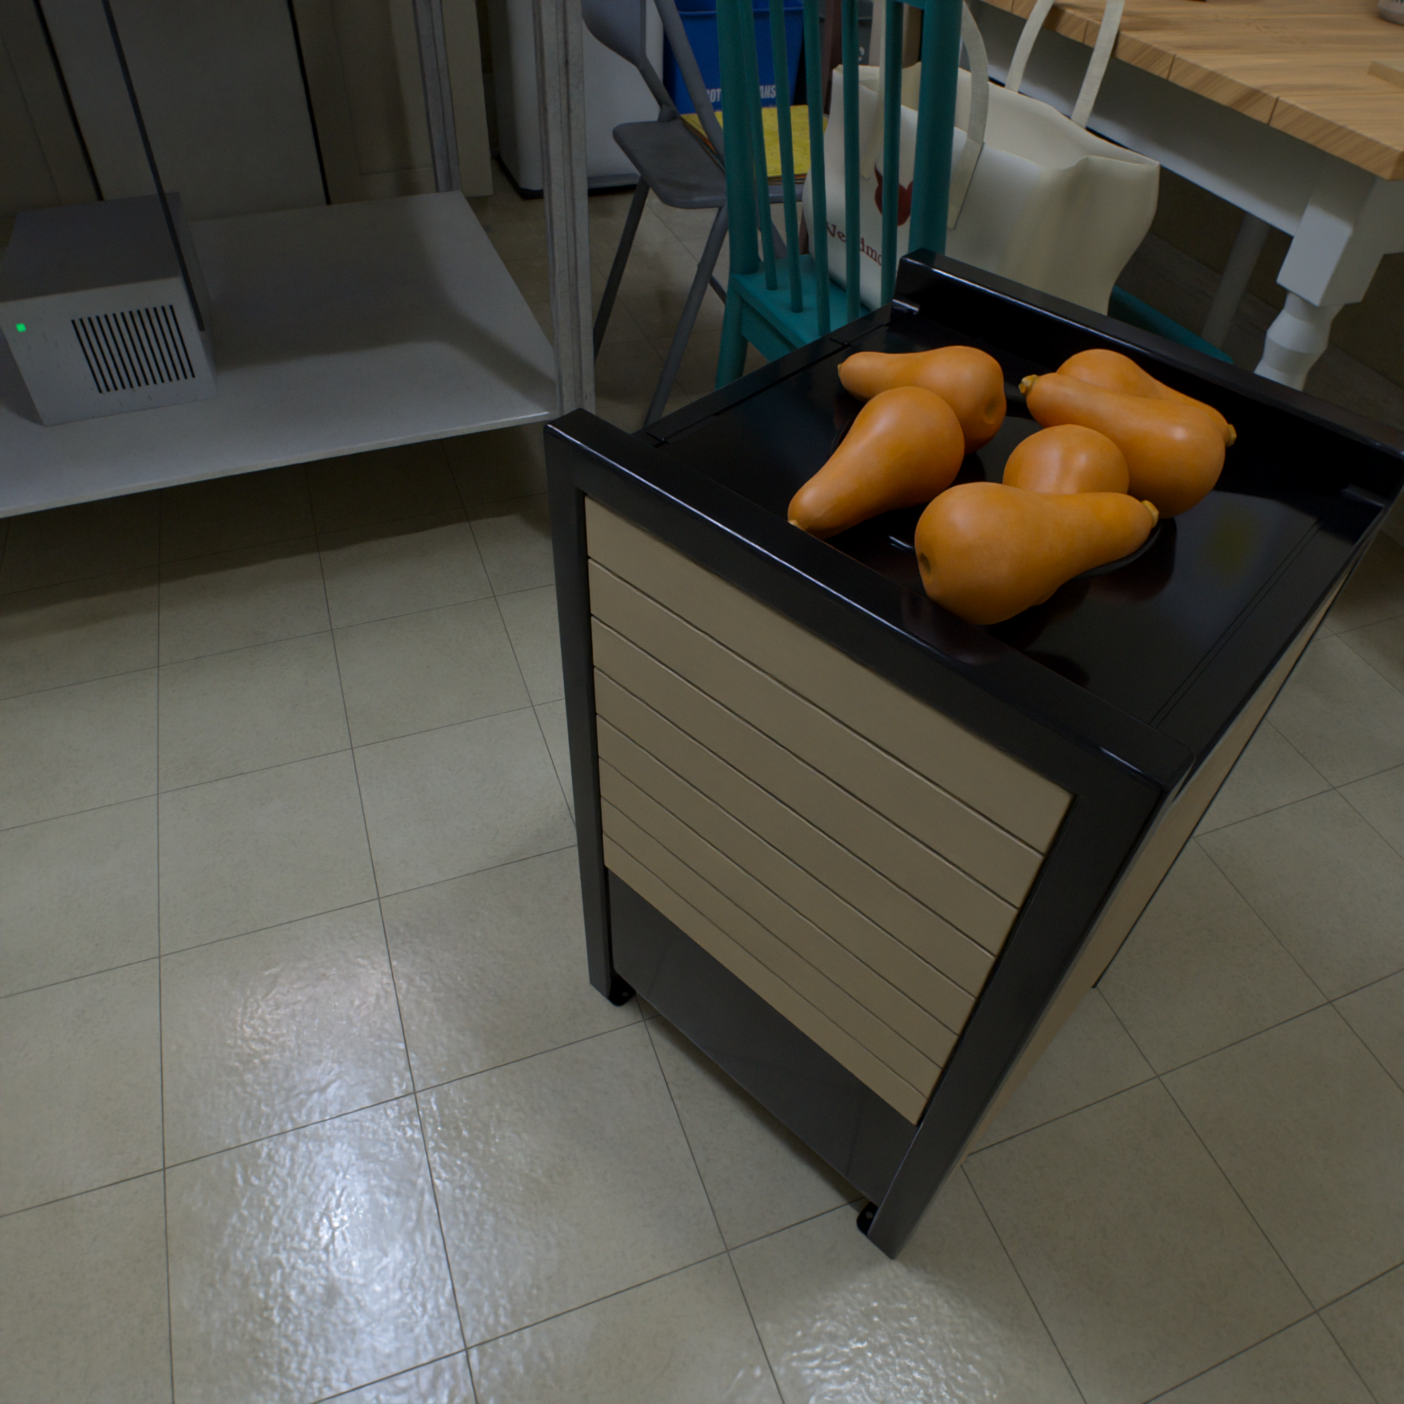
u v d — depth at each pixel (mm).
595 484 583
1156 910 1134
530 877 1138
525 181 2535
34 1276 830
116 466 1270
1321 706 1373
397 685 1340
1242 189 925
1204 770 543
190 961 1047
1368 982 1075
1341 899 1151
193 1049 980
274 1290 835
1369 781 1279
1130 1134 954
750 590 534
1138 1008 1048
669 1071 986
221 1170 901
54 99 1876
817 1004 723
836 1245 879
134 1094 946
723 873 720
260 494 1631
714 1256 869
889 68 786
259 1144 920
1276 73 858
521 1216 886
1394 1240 888
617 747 735
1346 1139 954
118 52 855
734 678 588
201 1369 790
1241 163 919
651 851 785
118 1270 838
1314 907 1142
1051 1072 997
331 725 1286
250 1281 838
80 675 1332
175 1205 878
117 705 1297
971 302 759
